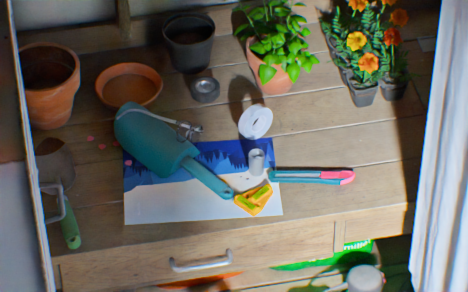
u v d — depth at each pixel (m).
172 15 2.833
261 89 2.797
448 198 2.223
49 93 2.622
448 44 2.119
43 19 2.842
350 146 2.683
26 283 1.468
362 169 2.637
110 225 2.539
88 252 2.494
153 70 2.815
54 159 2.660
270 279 3.280
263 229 2.544
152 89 2.801
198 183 2.613
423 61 2.866
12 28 1.556
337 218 2.563
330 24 2.955
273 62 2.655
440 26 2.151
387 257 3.326
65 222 2.493
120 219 2.549
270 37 2.678
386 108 2.761
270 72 2.709
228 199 2.576
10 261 1.439
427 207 2.379
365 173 2.629
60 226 2.538
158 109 2.766
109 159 2.665
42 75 2.757
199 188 2.604
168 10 2.890
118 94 2.791
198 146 2.686
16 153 1.350
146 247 2.515
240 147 2.683
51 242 2.510
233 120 2.740
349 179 2.608
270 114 2.687
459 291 2.220
